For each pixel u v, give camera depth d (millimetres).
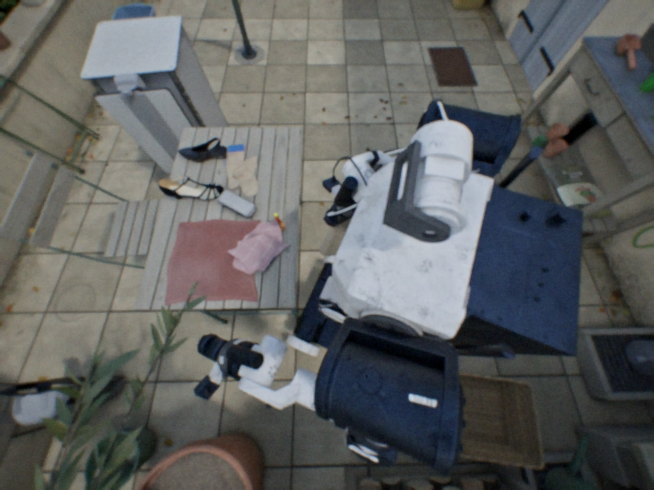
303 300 1639
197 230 1031
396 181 258
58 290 1653
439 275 308
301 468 1310
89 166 2038
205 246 1005
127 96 1147
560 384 1465
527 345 307
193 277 958
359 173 571
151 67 1185
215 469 999
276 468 1309
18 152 1758
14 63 1716
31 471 1247
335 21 2829
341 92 2391
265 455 1328
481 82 2457
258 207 1078
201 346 630
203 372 1475
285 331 1566
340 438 1359
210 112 1638
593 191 1606
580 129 1712
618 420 1400
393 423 243
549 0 2199
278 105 2318
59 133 2028
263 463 1307
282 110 2293
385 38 2716
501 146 394
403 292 302
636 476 1112
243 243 981
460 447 232
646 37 1291
